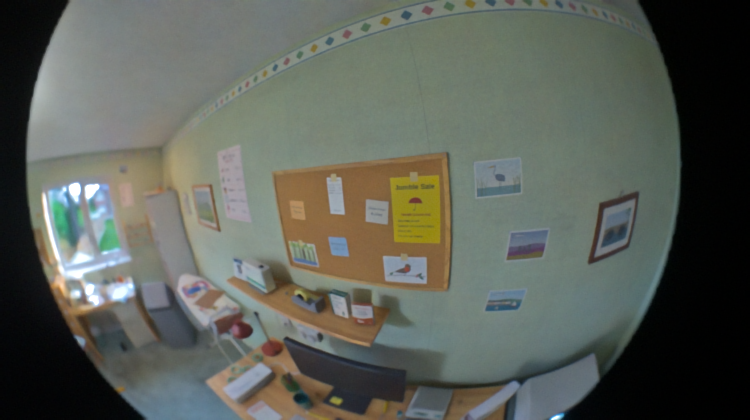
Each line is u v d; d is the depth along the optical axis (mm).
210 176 1194
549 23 321
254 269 787
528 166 433
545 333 347
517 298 437
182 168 1539
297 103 771
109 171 1268
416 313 614
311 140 753
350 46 648
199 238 1493
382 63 604
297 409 440
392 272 636
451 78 514
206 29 492
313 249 786
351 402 503
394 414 401
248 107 924
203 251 1494
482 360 474
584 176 331
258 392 508
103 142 960
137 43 344
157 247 1770
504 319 454
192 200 1455
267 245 947
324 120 719
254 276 799
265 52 783
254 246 1009
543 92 385
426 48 535
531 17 351
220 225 1196
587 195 324
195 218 1471
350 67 655
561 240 373
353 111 665
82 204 804
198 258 1636
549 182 400
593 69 262
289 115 795
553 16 303
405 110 588
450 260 554
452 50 500
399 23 560
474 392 394
